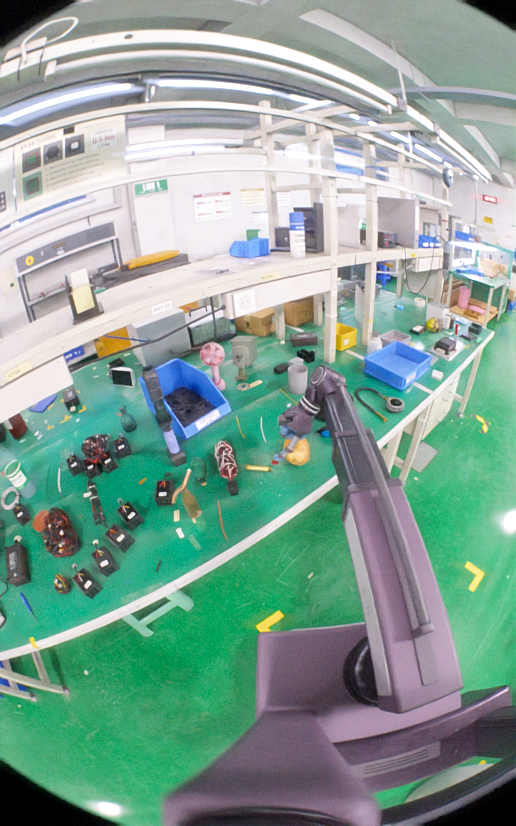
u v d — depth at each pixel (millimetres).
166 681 868
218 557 691
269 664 349
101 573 628
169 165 2803
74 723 498
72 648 905
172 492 842
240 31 696
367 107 565
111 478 913
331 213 1006
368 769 142
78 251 2680
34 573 583
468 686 648
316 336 1559
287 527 1606
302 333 1606
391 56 951
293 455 898
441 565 1269
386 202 1425
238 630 1126
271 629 1126
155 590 608
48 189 423
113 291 955
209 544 723
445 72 989
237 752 80
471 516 1471
